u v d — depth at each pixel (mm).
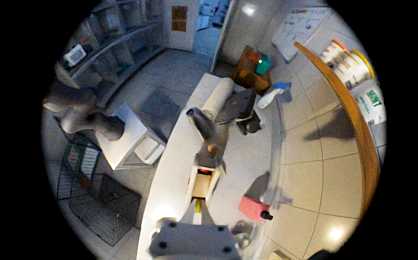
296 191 261
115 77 1035
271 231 246
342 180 106
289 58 486
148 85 1470
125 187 851
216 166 258
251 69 730
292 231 168
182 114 463
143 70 1575
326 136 212
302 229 141
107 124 341
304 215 171
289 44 476
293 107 434
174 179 353
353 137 103
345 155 122
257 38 1413
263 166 466
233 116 303
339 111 164
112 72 920
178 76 1695
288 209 248
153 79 1542
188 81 1697
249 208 296
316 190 182
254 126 388
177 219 289
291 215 218
